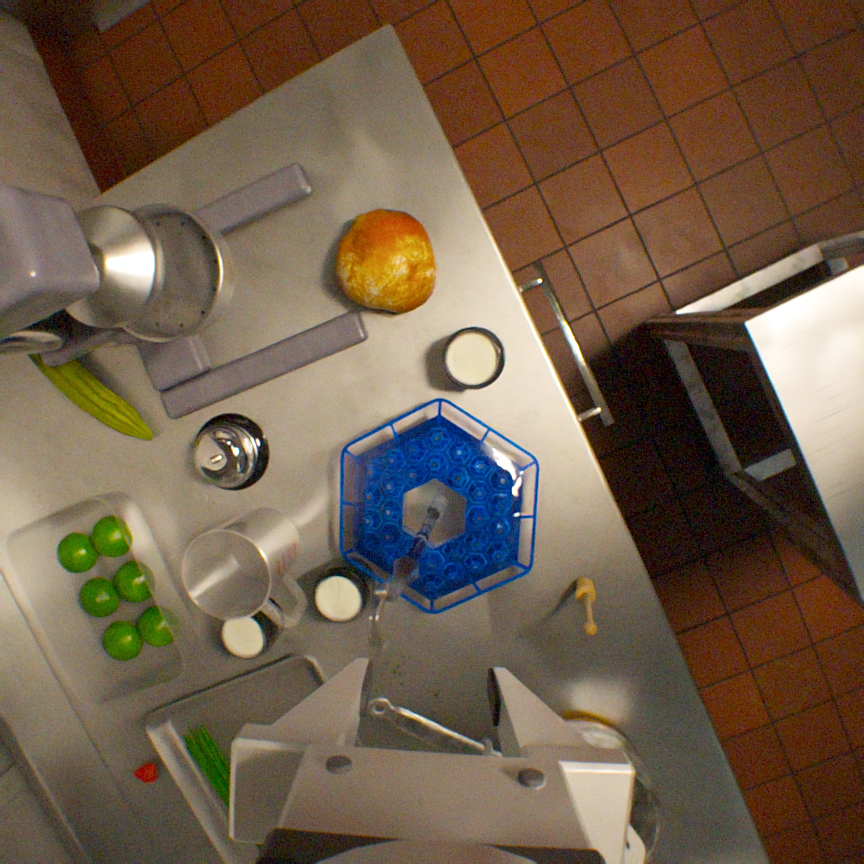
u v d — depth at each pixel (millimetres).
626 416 1594
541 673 759
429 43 1547
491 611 758
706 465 1581
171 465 793
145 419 790
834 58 1418
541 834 138
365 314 734
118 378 789
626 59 1487
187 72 1640
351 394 749
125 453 800
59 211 386
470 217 704
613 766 178
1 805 730
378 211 682
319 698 225
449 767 165
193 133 1659
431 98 1563
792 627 1599
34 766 769
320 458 764
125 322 466
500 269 707
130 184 755
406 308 694
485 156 1563
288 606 795
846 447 807
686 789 752
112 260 446
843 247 1265
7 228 348
